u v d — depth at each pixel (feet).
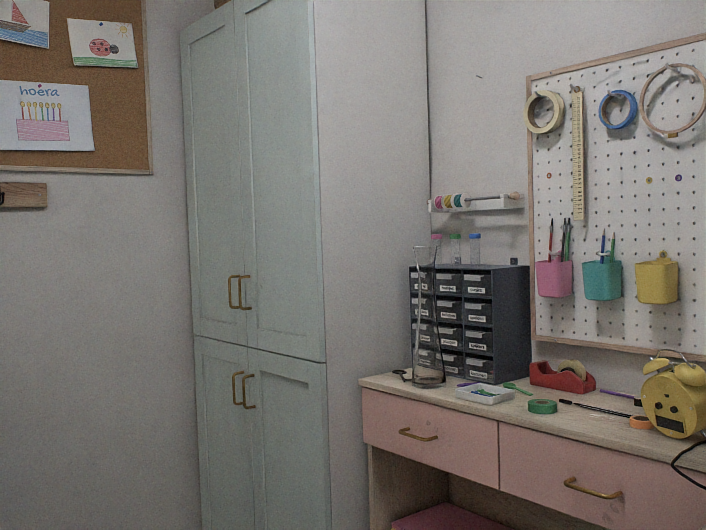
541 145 5.528
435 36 6.490
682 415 3.922
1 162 6.675
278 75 6.124
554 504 4.415
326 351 5.861
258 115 6.436
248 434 6.905
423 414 5.340
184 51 7.552
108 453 7.414
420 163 6.508
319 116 5.764
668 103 4.694
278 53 6.103
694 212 4.598
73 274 7.148
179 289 7.886
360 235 6.068
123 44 7.392
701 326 4.605
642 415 4.530
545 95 5.356
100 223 7.310
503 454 4.727
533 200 5.621
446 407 5.156
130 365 7.546
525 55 5.694
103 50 7.259
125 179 7.468
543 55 5.556
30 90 6.822
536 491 4.523
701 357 4.607
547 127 5.359
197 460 8.071
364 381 5.881
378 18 6.146
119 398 7.477
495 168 6.013
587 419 4.479
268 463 6.667
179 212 7.866
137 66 7.468
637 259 4.937
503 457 4.728
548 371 5.527
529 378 5.736
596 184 5.247
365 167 6.087
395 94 6.292
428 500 6.423
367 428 5.907
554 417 4.550
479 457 4.904
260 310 6.617
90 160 7.203
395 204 6.320
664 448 3.857
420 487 6.354
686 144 4.613
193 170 7.553
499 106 5.939
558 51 5.443
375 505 6.013
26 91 6.800
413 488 6.298
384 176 6.229
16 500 6.850
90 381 7.279
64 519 7.142
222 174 7.068
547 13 5.503
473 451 4.946
